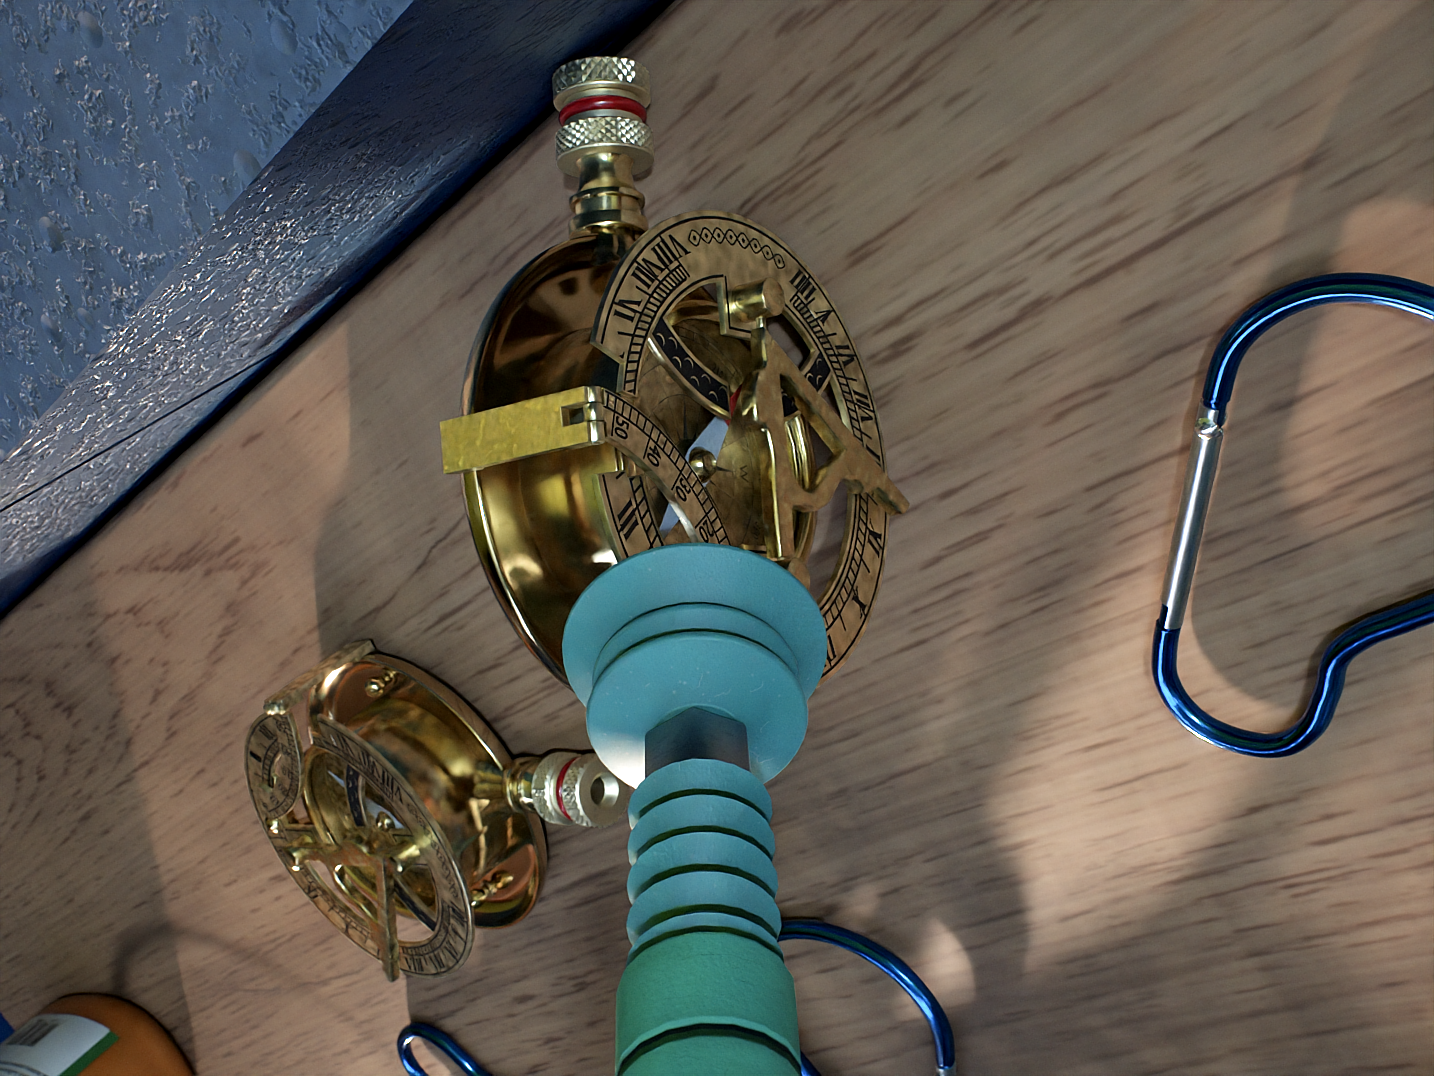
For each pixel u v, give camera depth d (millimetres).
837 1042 395
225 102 215
